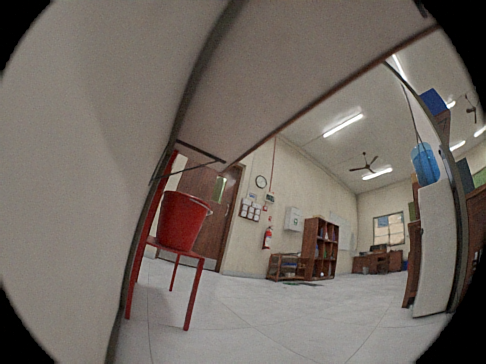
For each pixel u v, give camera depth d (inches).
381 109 91.64
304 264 120.04
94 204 5.15
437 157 23.39
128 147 7.47
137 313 19.10
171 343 14.07
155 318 20.22
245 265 102.42
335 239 144.74
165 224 27.31
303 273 116.02
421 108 22.81
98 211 5.79
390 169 147.77
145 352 9.45
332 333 19.79
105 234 7.53
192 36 6.73
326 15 6.00
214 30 8.96
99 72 2.30
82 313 3.29
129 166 9.08
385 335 9.68
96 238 6.01
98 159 4.48
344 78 10.62
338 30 6.77
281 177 144.07
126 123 5.80
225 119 20.14
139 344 10.62
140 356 8.16
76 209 3.59
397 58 45.37
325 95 12.93
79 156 3.12
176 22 3.97
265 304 45.30
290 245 127.16
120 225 11.33
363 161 159.76
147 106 7.42
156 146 16.23
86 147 3.36
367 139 128.39
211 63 12.97
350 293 56.75
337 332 19.65
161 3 2.23
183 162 102.79
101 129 3.89
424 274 13.30
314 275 113.94
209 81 15.08
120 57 2.72
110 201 7.32
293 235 131.95
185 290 44.31
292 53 10.36
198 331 20.54
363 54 7.55
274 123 18.89
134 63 3.64
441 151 16.72
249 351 15.93
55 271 2.03
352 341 13.58
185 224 27.91
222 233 109.79
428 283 10.46
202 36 8.36
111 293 10.70
